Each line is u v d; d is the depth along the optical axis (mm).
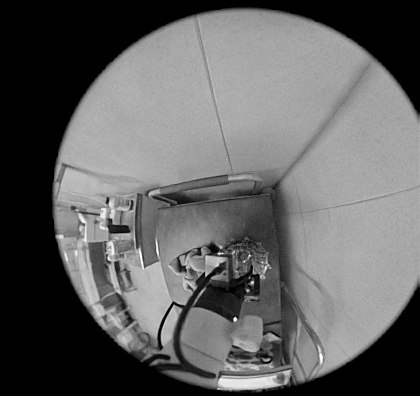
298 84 106
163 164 306
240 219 358
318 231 328
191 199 887
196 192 711
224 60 66
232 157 365
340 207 219
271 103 159
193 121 180
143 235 349
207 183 270
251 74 95
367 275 98
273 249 333
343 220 208
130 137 139
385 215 85
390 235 69
